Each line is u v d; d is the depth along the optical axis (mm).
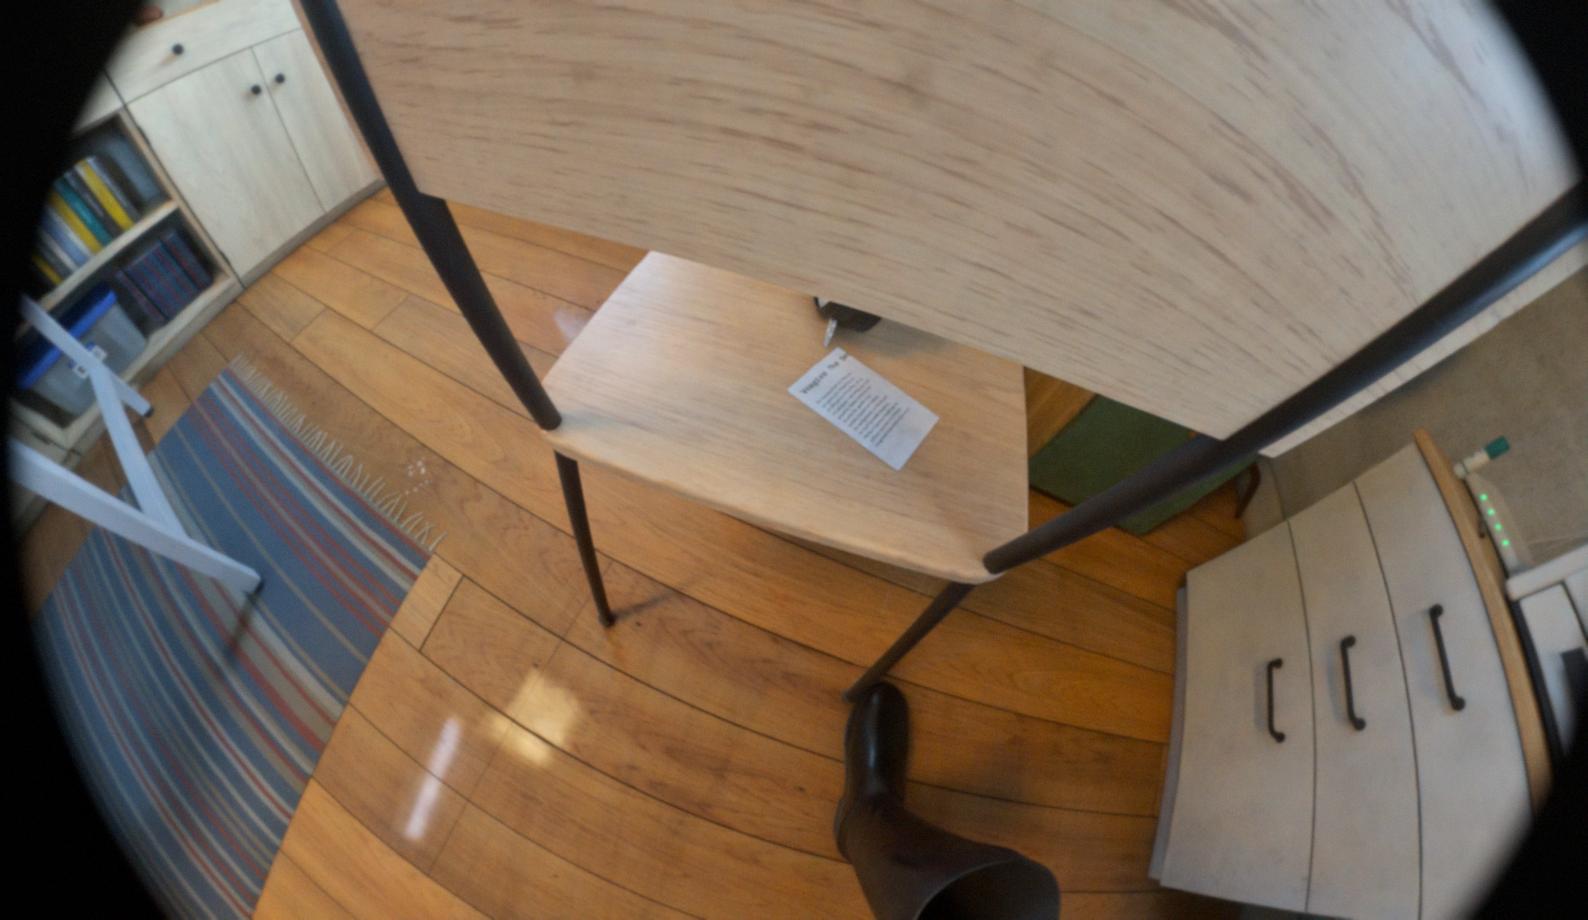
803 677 660
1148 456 717
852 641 706
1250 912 428
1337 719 338
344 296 842
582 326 939
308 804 324
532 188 104
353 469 637
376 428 694
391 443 688
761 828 521
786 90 69
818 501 317
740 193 94
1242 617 607
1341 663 373
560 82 73
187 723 277
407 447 695
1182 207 66
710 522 768
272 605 453
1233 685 556
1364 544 405
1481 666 175
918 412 378
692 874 461
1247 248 67
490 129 87
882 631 724
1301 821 304
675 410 333
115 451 399
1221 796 453
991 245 90
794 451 335
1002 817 573
